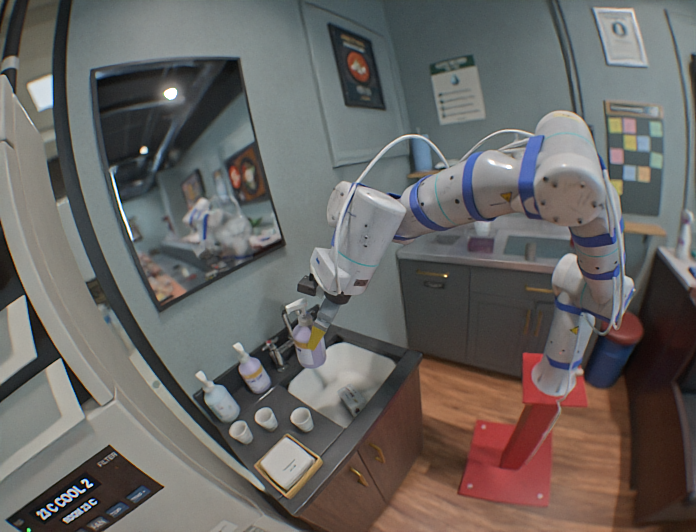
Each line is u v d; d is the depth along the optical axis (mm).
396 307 1584
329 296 498
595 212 214
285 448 489
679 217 657
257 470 464
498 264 1108
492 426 1126
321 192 984
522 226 1356
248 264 764
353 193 431
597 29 543
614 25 458
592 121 840
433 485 923
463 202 350
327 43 872
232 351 734
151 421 312
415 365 730
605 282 344
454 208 369
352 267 438
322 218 1005
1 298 108
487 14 864
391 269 1483
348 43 963
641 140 681
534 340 1137
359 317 1276
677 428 332
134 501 201
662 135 575
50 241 210
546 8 650
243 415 634
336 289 440
